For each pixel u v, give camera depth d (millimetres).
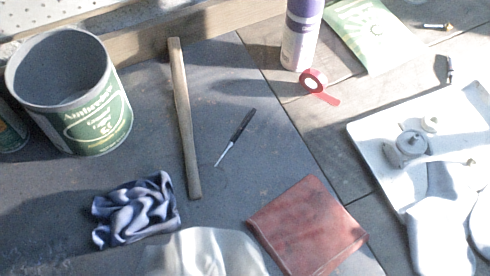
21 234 707
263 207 729
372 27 915
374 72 874
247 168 775
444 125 826
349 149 800
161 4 843
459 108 845
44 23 729
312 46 829
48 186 749
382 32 908
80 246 700
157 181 740
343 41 926
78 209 730
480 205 736
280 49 911
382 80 878
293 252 697
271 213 714
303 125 822
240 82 867
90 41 716
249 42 918
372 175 765
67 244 701
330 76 880
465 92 864
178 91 808
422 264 686
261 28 938
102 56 739
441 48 924
